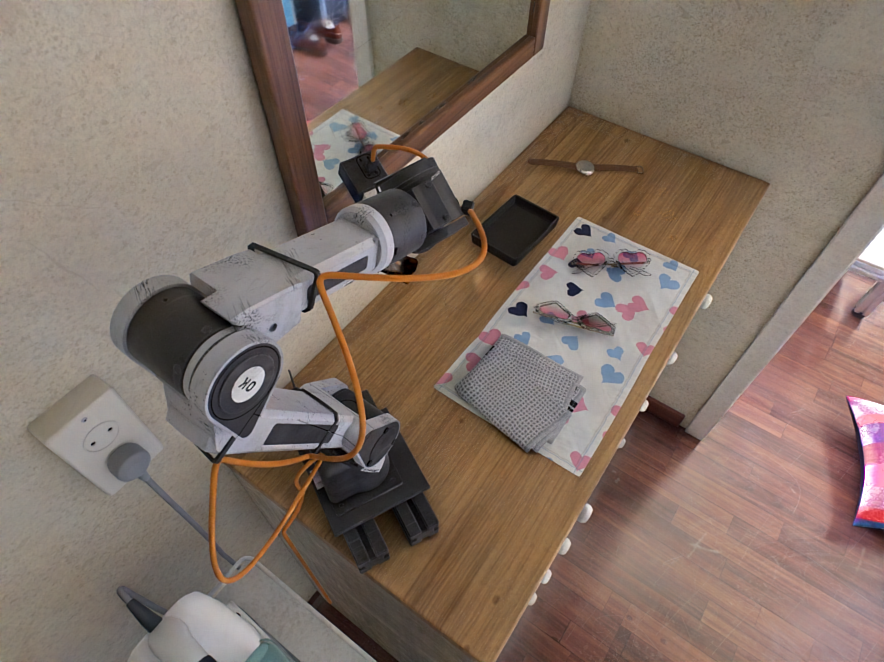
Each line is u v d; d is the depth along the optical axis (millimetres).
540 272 1006
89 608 742
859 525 1588
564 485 783
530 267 1014
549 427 808
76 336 531
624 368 892
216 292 368
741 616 1521
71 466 602
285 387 867
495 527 749
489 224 1062
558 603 1533
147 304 365
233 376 349
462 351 909
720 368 1575
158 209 538
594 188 1137
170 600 901
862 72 952
